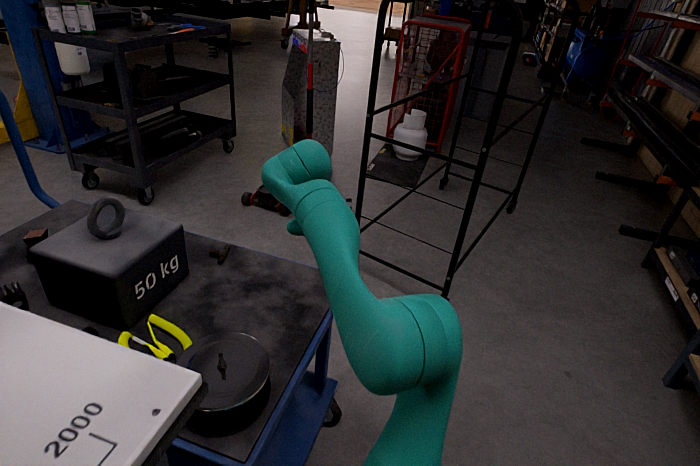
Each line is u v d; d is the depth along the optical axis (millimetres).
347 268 448
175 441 706
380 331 387
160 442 418
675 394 1639
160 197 2494
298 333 924
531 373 1655
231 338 797
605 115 5153
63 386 439
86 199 2397
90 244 873
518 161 3560
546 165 3547
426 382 408
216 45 6232
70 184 2520
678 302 1937
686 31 3481
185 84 2653
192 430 713
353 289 428
